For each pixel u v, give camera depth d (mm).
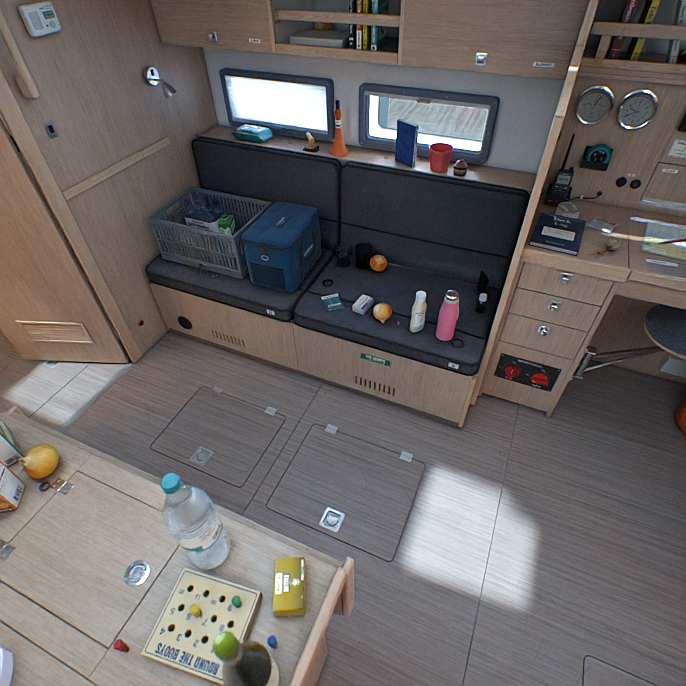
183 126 2234
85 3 1637
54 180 1698
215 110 2412
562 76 1472
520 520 1740
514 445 1979
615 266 1472
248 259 1989
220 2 1759
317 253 2186
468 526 1727
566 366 1850
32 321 2174
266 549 980
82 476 1114
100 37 1723
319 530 1725
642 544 1668
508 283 1622
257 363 2359
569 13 1362
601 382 2228
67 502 1066
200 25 1853
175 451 1986
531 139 1883
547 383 1916
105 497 1073
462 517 1752
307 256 2066
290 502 1808
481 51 1517
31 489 1091
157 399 2198
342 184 2093
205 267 2170
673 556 1636
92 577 945
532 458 1932
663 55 1616
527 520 1740
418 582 1588
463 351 1768
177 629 854
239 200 2247
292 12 1705
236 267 2179
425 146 2079
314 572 945
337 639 1469
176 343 2477
